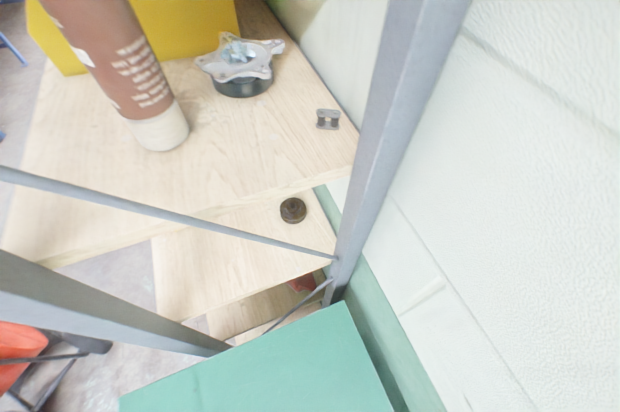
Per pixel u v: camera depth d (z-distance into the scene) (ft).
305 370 1.732
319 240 2.158
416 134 0.899
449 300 1.015
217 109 1.308
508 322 0.775
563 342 0.635
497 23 0.555
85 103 1.312
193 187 1.045
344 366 1.749
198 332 2.158
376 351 2.178
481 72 0.620
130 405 1.614
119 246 0.972
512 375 0.826
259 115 1.290
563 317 0.616
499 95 0.597
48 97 1.331
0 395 3.257
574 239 0.544
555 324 0.640
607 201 0.475
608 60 0.419
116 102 0.928
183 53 1.532
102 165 1.097
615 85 0.421
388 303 1.606
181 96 1.358
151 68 0.903
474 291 0.870
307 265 2.040
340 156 1.152
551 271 0.609
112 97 0.912
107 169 1.086
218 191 1.037
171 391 1.656
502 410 0.922
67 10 0.690
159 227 0.974
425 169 0.911
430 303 1.152
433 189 0.904
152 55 0.904
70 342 3.778
